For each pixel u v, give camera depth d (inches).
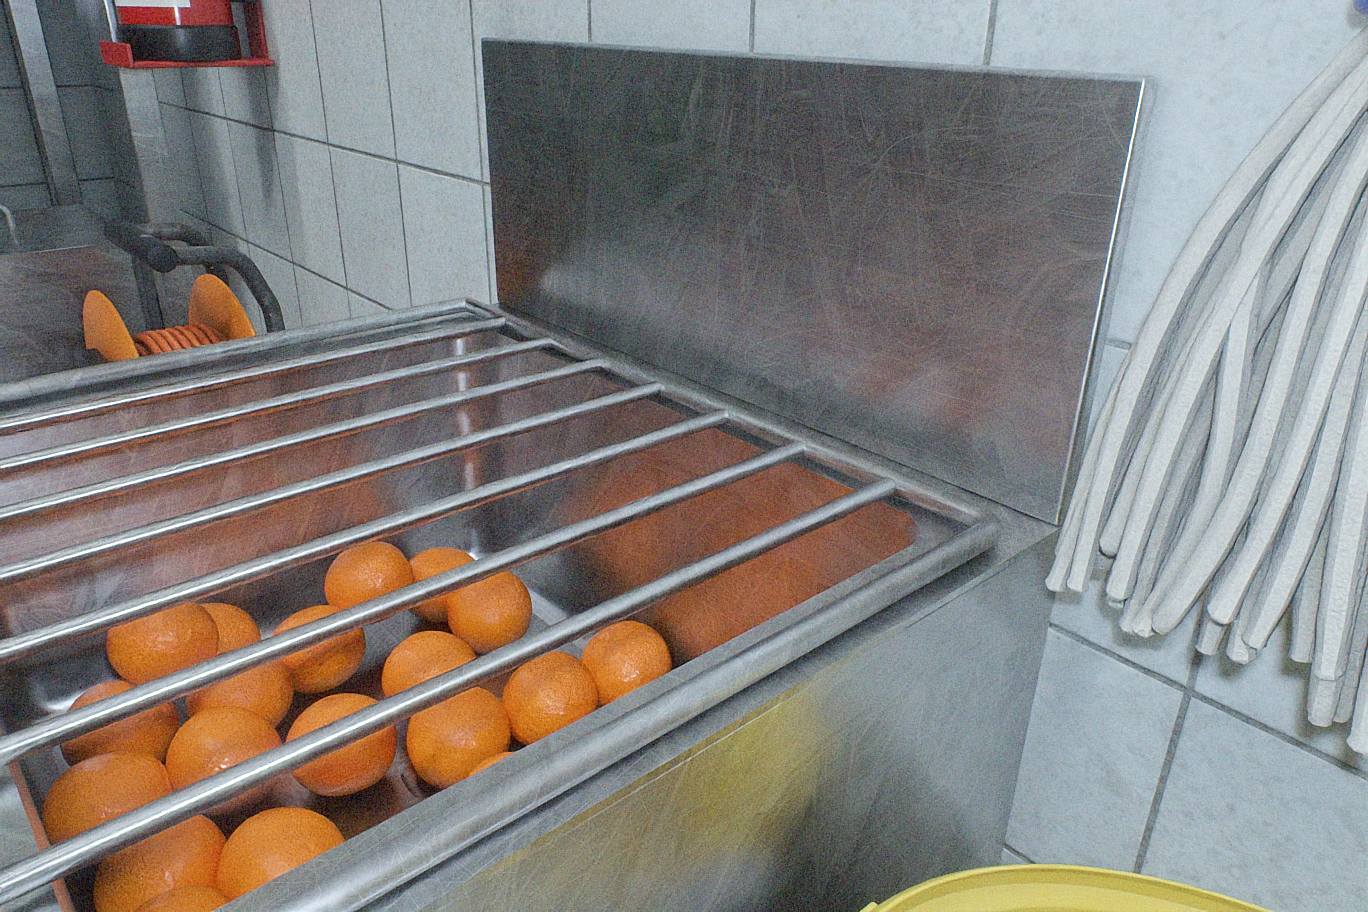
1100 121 15.68
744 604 22.97
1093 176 16.00
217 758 20.88
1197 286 13.33
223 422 21.69
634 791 12.18
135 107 45.48
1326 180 11.75
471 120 30.69
